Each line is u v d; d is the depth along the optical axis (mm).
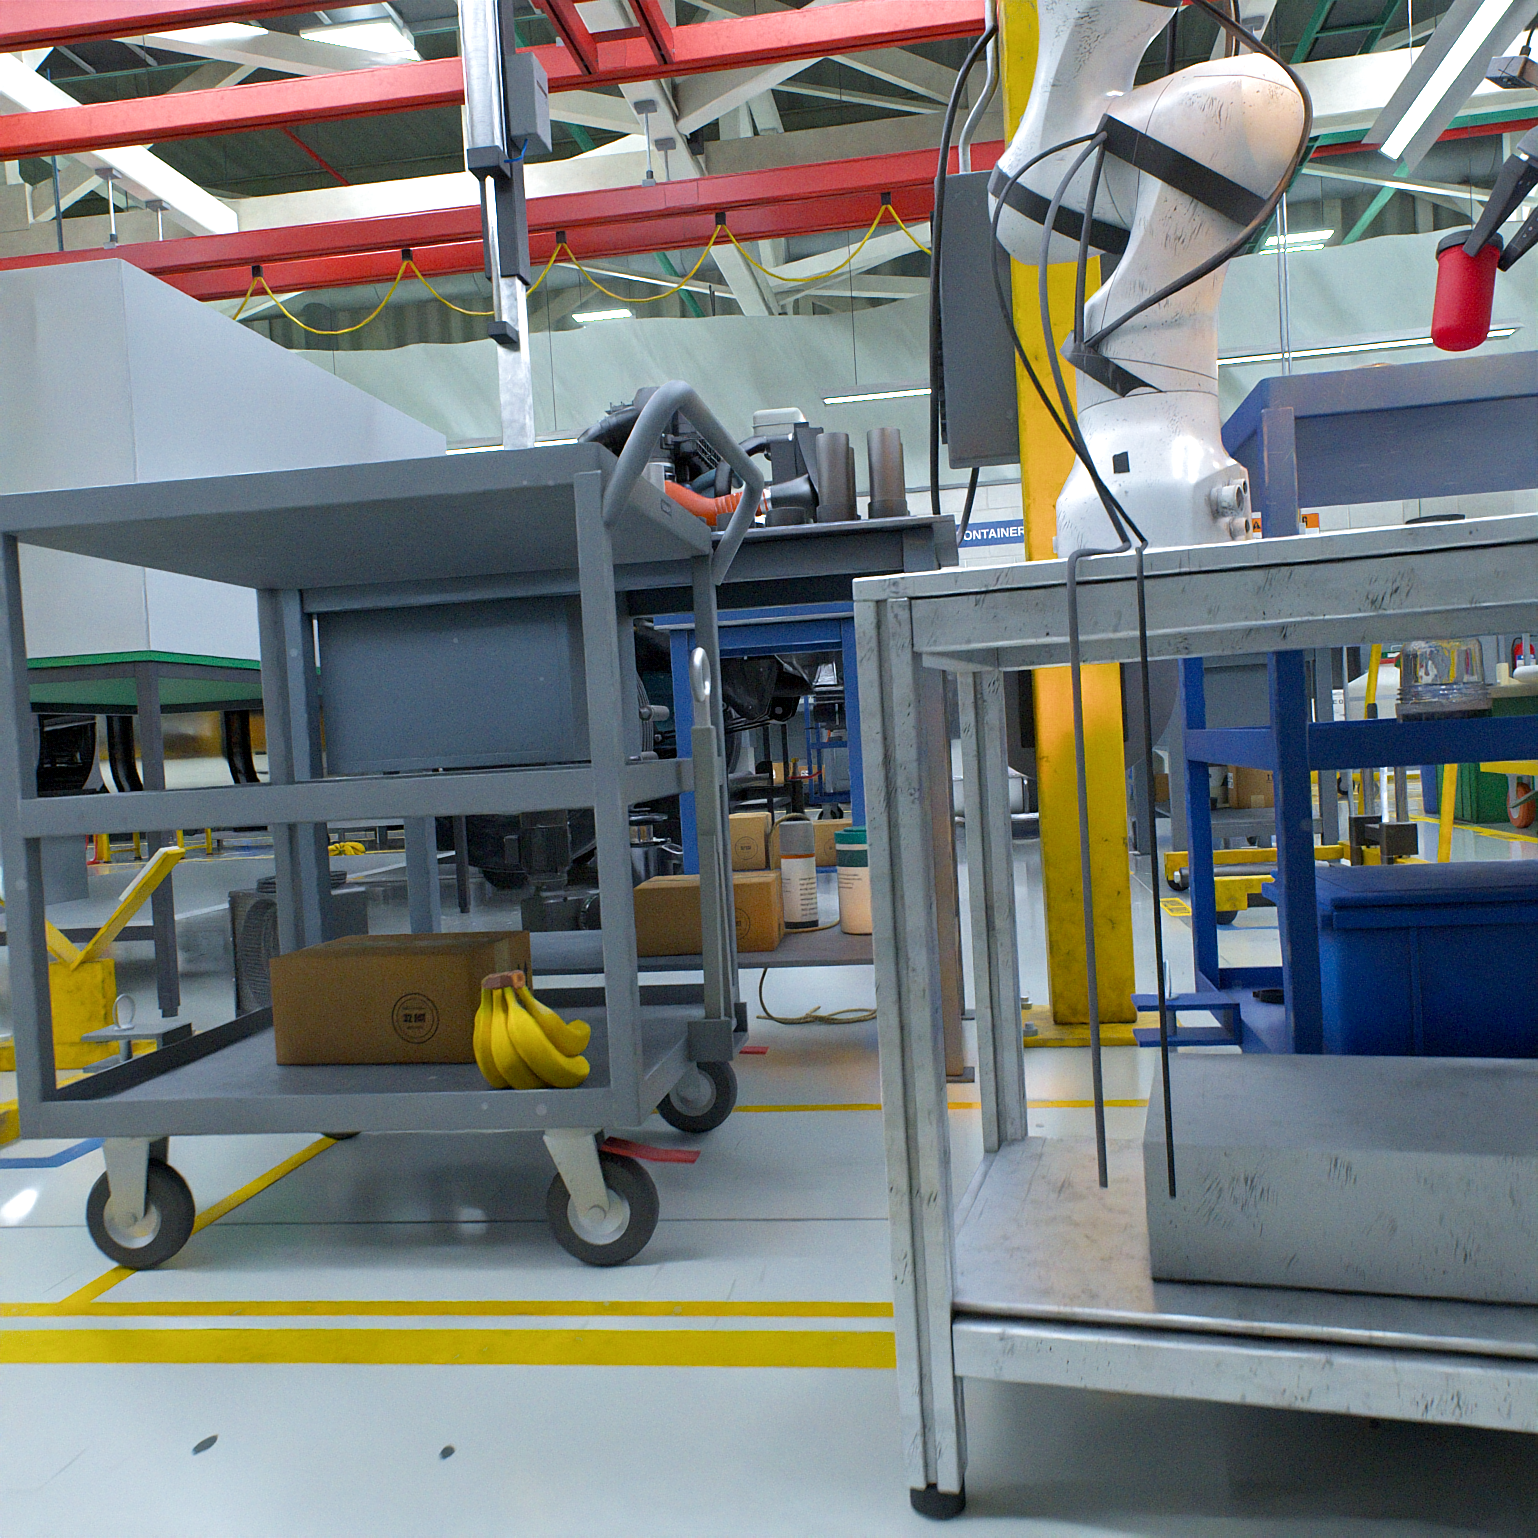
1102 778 2484
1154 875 881
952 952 2212
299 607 2362
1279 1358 912
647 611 2769
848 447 2282
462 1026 1742
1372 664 4366
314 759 2383
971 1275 1039
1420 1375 886
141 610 3188
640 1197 1489
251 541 1671
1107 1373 946
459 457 1446
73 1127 1539
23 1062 1545
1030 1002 2670
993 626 948
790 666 5780
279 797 1490
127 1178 1572
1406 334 9897
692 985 2058
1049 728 2495
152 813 1513
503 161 4116
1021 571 939
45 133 7001
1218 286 1086
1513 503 10958
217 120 6862
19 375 3215
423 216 8483
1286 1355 911
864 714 977
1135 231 1067
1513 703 1656
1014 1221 1147
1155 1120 1063
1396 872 1655
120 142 7025
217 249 8691
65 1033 2715
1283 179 1035
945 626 959
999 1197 1207
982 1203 1194
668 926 2375
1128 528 1006
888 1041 982
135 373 3198
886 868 977
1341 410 1314
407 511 1529
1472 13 6041
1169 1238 1007
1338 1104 1080
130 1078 1743
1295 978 1336
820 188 8113
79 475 3200
